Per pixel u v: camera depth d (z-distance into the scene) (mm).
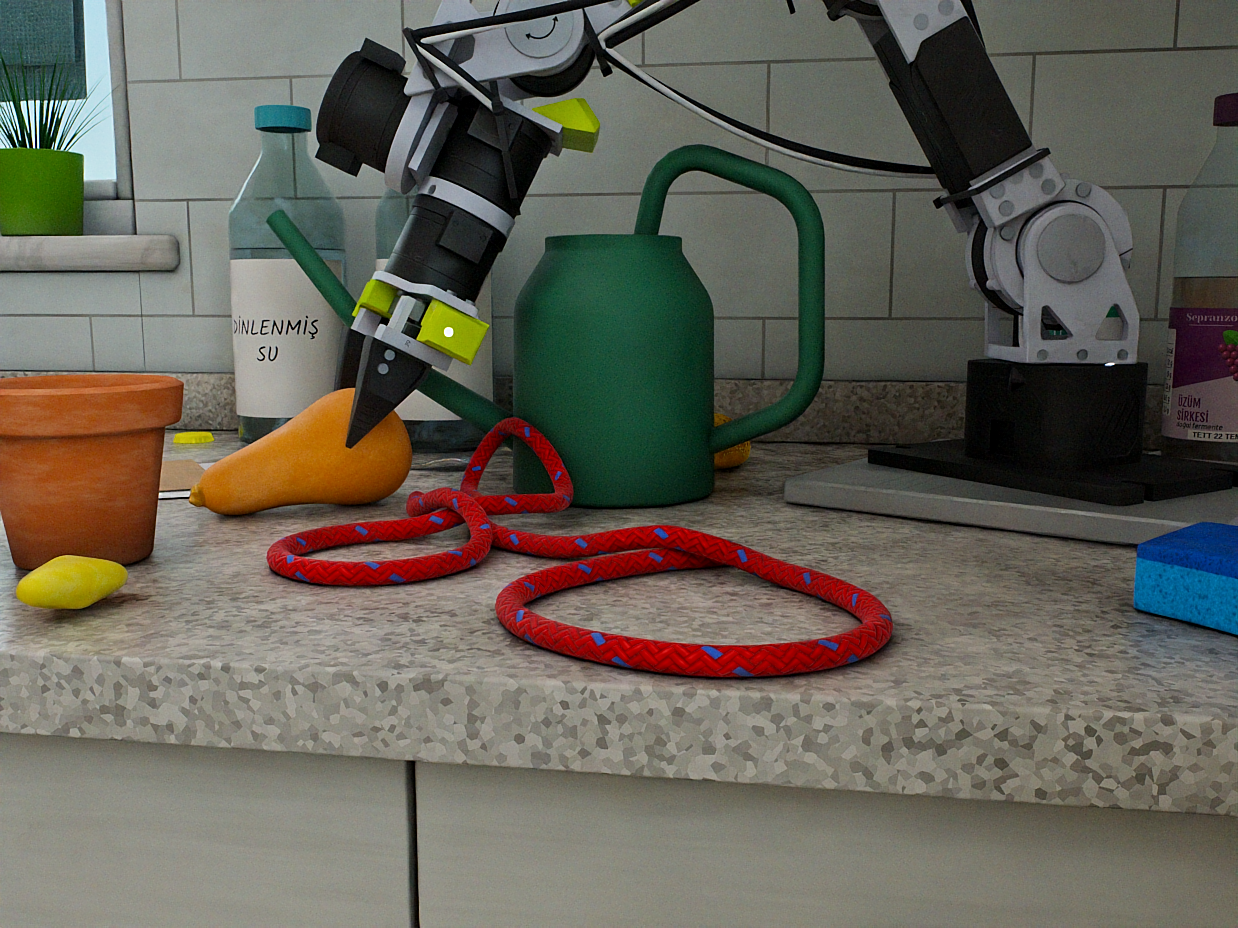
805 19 901
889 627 398
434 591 476
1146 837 373
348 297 746
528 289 670
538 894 411
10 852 445
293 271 873
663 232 944
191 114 994
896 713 349
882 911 391
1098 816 374
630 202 945
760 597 467
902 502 625
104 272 1029
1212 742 336
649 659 370
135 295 1028
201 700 387
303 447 633
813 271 652
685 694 359
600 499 652
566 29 613
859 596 430
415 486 731
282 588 481
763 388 936
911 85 646
